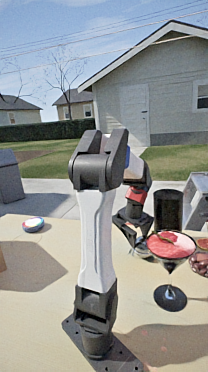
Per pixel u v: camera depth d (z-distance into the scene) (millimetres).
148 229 718
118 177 379
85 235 389
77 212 2827
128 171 516
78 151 397
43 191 3797
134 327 478
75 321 419
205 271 598
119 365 399
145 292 568
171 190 743
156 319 492
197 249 720
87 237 387
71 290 597
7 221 1058
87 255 392
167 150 6342
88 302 401
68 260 725
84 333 405
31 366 420
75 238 853
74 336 459
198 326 467
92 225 380
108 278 399
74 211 2866
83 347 427
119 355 415
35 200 3399
